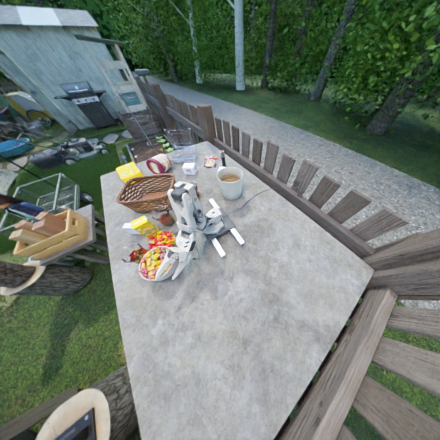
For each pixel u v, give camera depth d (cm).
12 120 319.3
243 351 32.4
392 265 39.4
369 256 48.4
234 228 52.8
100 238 150.2
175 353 31.8
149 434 24.1
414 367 23.8
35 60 258.8
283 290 41.3
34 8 254.9
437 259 29.3
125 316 36.0
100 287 125.3
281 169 68.0
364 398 25.7
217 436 24.3
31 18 237.0
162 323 35.4
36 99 273.1
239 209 61.3
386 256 40.0
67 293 114.2
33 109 355.9
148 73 385.9
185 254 37.1
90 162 248.2
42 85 283.6
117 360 94.9
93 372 90.3
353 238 51.6
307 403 30.0
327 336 34.3
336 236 57.5
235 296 40.1
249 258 47.5
